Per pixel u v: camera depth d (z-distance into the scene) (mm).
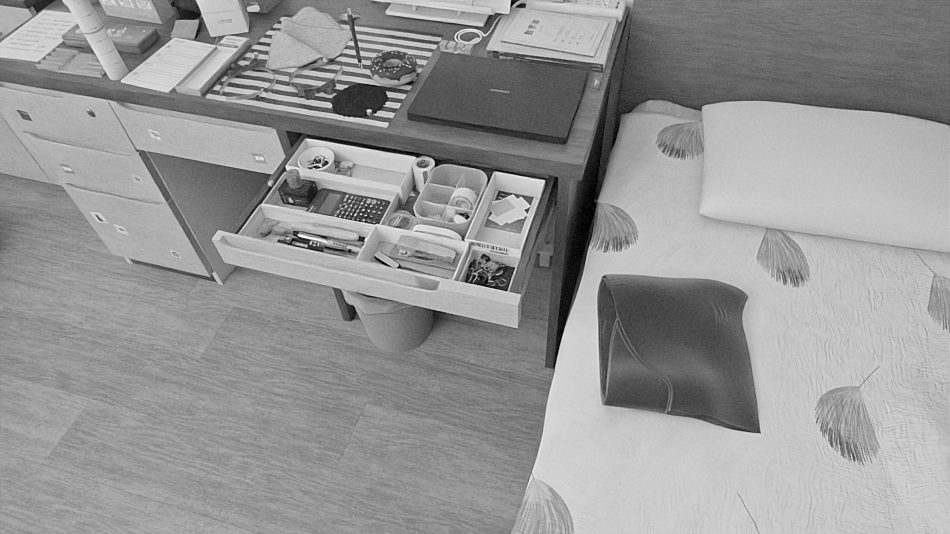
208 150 1458
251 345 1832
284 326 1871
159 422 1683
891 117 1368
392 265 1159
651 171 1445
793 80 1516
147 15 1545
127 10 1554
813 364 1114
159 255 1903
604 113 1702
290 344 1830
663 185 1419
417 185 1295
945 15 1319
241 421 1678
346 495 1541
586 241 2051
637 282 1175
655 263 1275
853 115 1375
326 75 1383
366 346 1817
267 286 1972
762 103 1429
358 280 1123
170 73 1400
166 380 1765
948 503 916
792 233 1316
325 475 1575
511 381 1729
